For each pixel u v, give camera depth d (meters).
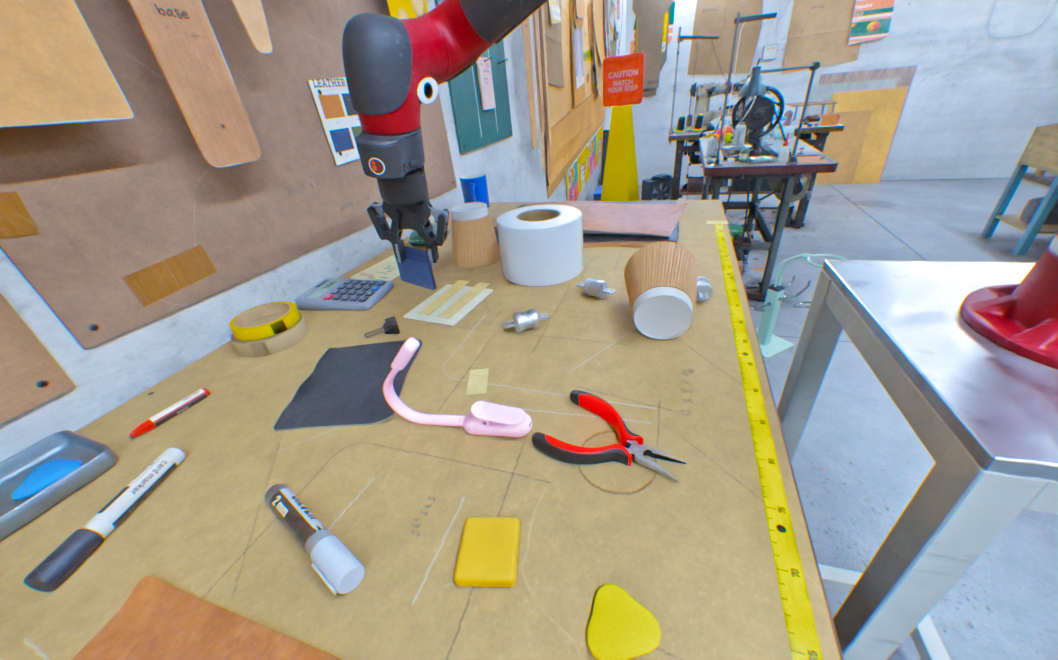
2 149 0.418
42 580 0.303
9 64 0.384
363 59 0.488
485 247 0.804
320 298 0.709
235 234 0.651
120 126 0.505
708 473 0.350
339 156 0.831
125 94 0.506
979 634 0.937
